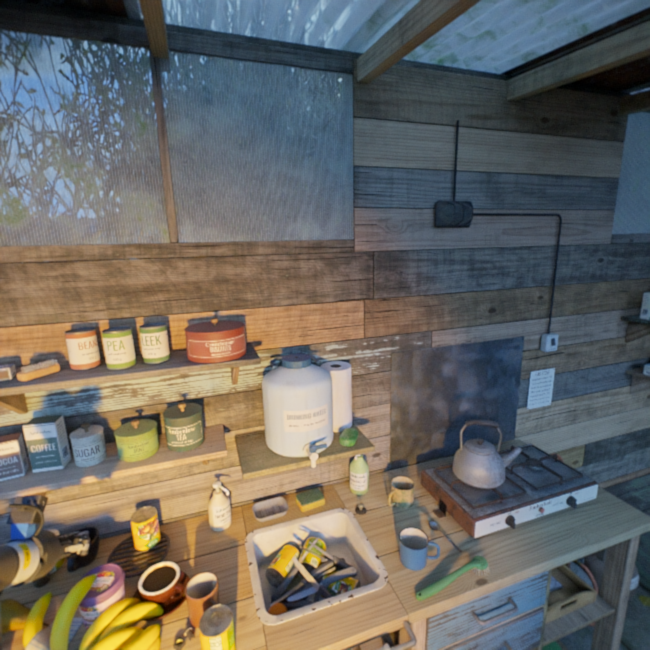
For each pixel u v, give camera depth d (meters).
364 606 0.984
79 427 1.154
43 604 0.941
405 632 1.060
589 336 1.823
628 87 1.572
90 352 1.037
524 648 1.205
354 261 1.344
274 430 1.163
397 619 0.948
